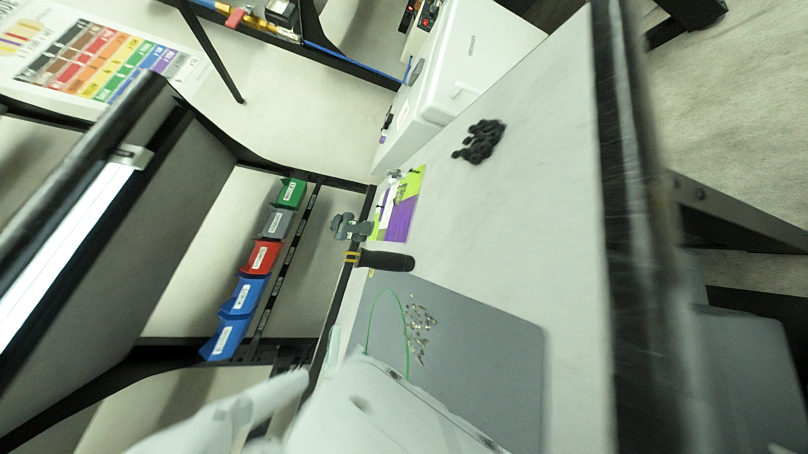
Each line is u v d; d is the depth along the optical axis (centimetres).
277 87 95.0
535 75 20.8
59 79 70.3
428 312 23.3
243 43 94.0
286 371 59.9
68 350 37.5
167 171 44.3
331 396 5.7
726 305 49.5
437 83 43.9
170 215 49.8
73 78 71.6
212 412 7.4
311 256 84.9
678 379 8.2
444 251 24.9
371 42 118.7
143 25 82.2
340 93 105.1
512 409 12.4
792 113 50.3
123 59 77.5
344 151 99.3
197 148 50.4
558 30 19.9
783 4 56.9
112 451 57.7
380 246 50.7
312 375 63.3
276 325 76.1
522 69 23.0
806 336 40.8
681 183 25.8
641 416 8.3
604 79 14.3
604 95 13.9
